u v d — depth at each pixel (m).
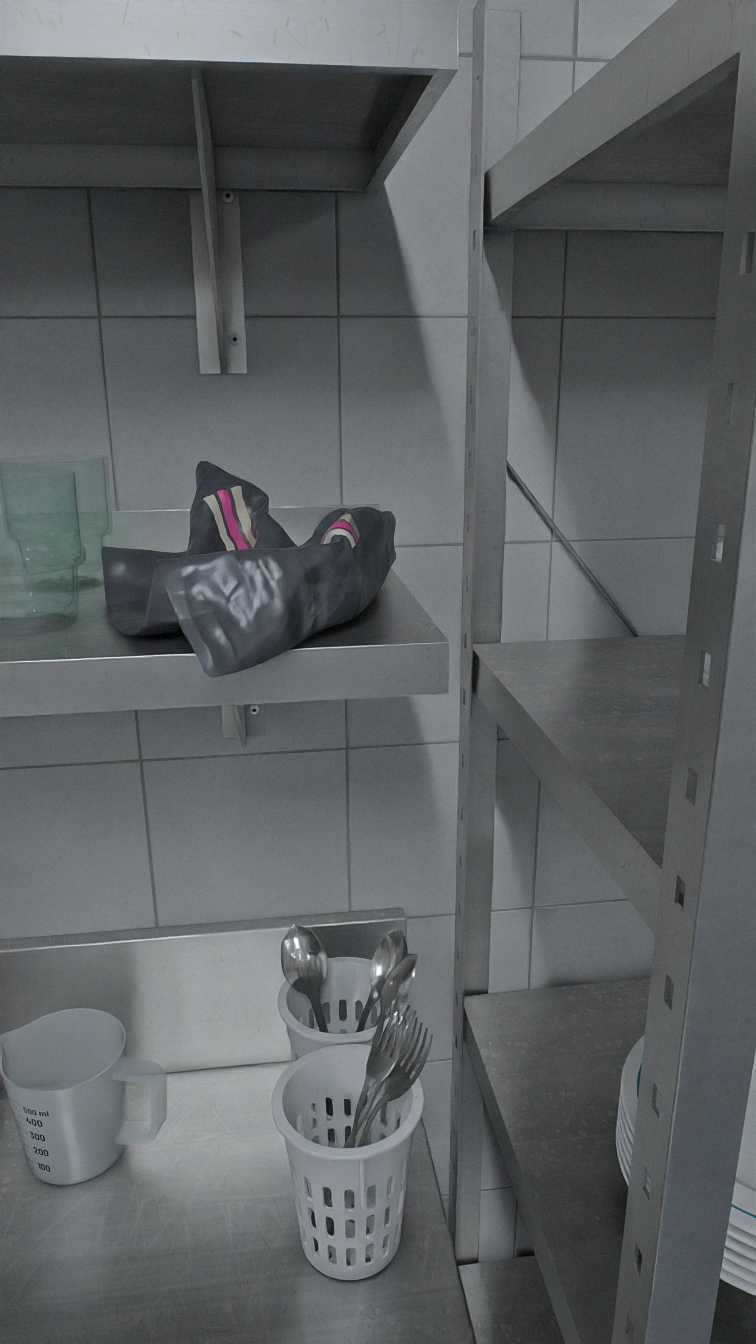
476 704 0.798
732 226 0.315
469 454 0.719
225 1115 0.807
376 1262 0.653
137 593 0.586
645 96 0.388
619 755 0.541
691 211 0.692
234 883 0.831
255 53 0.393
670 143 0.567
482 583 0.765
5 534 0.704
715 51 0.330
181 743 0.783
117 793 0.789
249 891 0.836
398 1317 0.628
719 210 0.694
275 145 0.643
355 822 0.828
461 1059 0.873
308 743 0.799
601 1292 0.592
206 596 0.452
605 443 0.753
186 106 0.551
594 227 0.686
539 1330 0.926
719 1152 0.409
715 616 0.342
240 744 0.790
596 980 0.920
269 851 0.826
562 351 0.726
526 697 0.642
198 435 0.707
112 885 0.815
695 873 0.368
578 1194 0.665
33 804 0.781
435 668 0.492
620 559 0.786
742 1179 0.609
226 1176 0.743
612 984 0.900
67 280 0.662
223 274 0.671
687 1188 0.413
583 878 0.880
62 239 0.653
